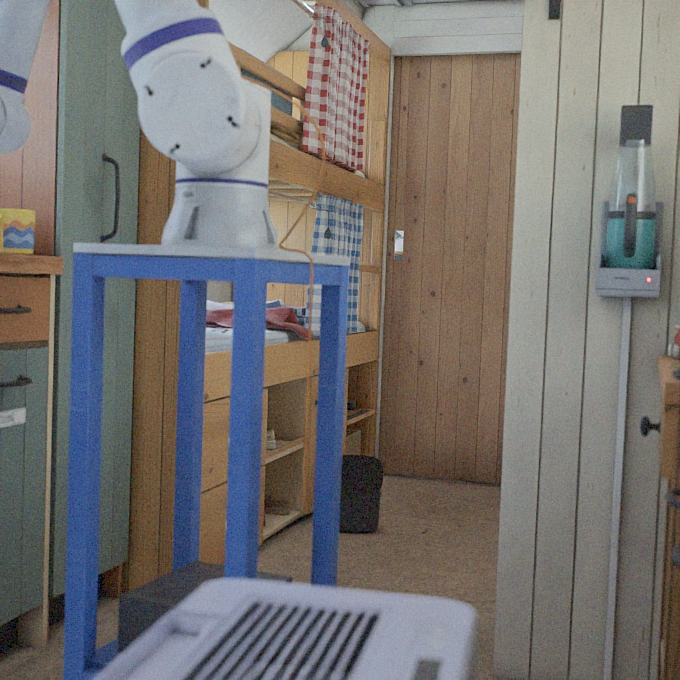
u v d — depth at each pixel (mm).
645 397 2119
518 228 2182
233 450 1529
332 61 3493
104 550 2548
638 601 2139
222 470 2839
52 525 2327
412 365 4492
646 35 2090
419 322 4475
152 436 2674
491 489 4320
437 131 4418
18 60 1661
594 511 2159
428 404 4478
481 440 4414
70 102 2295
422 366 4479
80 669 1653
